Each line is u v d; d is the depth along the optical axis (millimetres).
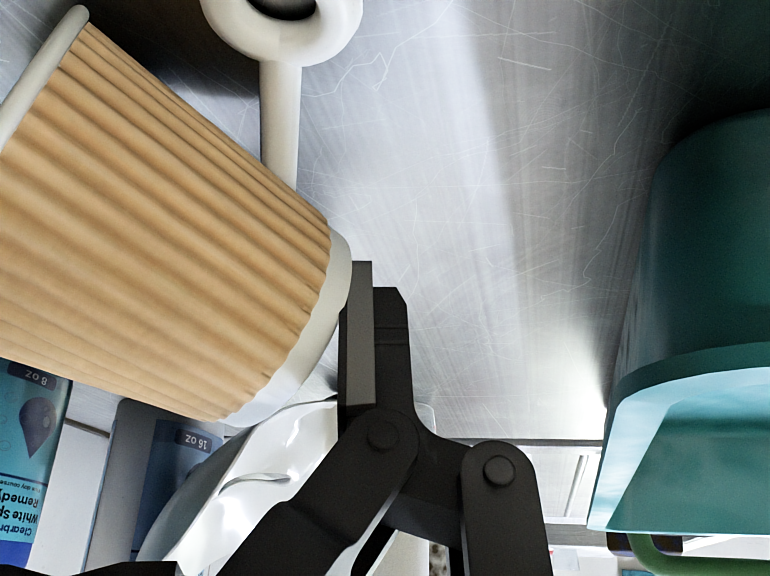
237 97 142
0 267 95
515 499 102
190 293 109
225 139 124
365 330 125
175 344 112
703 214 127
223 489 355
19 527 276
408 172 165
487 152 156
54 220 95
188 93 142
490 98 138
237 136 155
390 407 118
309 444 358
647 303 148
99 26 125
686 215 130
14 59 135
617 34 121
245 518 396
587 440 460
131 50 131
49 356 108
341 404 114
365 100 141
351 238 198
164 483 371
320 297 125
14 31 128
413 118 146
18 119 90
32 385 285
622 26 119
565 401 355
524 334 265
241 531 399
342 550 91
